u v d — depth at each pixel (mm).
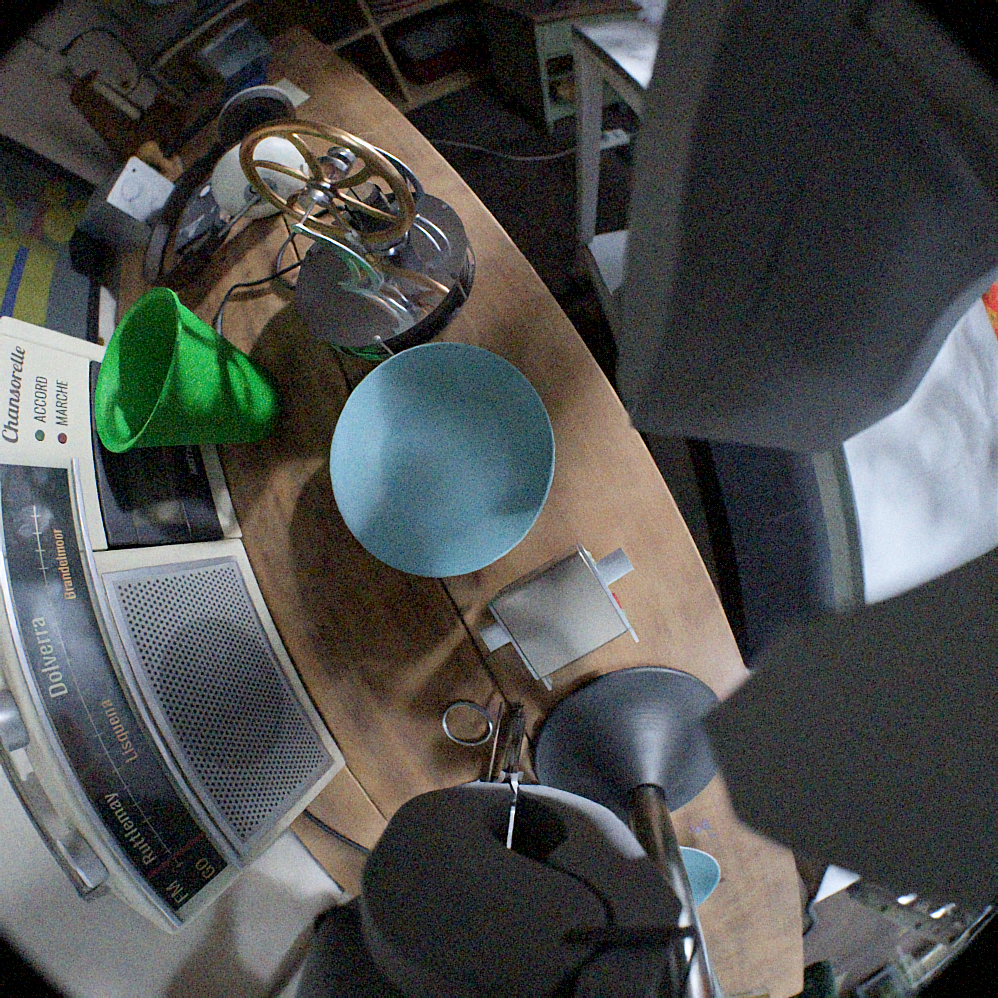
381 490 212
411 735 212
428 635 211
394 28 779
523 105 942
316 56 258
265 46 275
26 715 57
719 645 182
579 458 198
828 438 68
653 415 62
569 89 772
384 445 214
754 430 66
